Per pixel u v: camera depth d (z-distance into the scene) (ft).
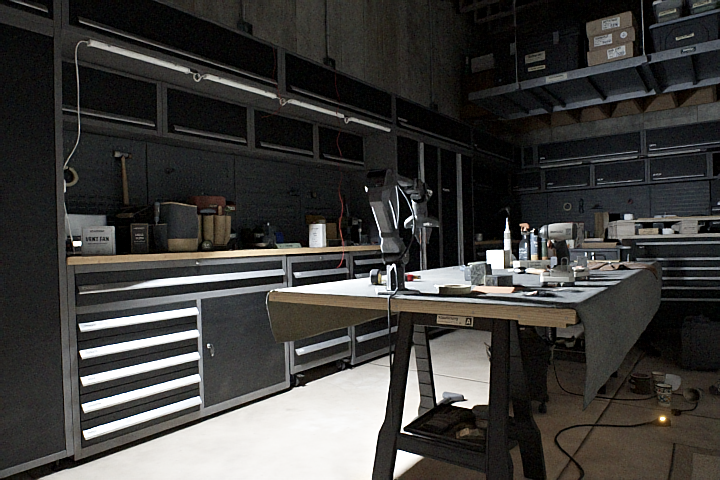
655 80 15.284
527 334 9.016
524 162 22.249
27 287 6.513
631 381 9.720
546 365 8.948
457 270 9.316
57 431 6.771
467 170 17.681
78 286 7.014
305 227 13.306
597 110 21.937
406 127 14.365
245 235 11.465
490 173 22.102
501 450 5.340
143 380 7.809
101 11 7.342
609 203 21.614
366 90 12.799
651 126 20.735
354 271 12.273
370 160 14.395
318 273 11.084
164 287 8.136
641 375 9.801
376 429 8.183
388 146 13.985
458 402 9.430
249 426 8.450
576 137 22.653
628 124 21.285
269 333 9.983
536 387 8.802
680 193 19.923
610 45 14.280
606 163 21.073
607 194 21.656
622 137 19.717
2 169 6.296
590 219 22.124
